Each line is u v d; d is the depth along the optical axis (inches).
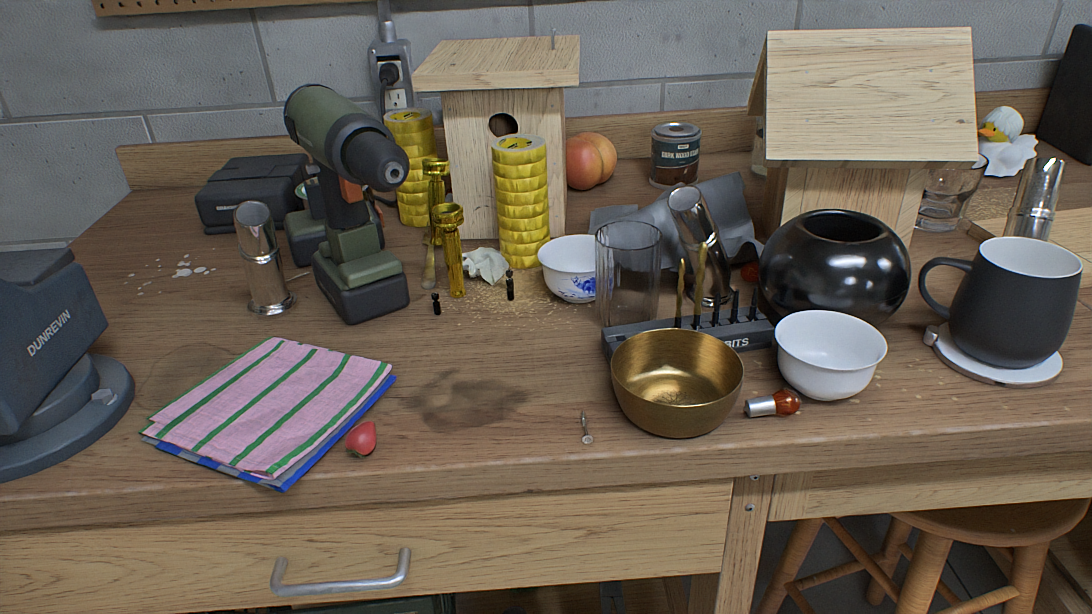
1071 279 22.23
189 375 26.80
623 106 43.77
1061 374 24.39
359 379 25.36
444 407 24.45
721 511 24.23
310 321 29.73
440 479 22.25
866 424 22.70
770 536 62.43
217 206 36.76
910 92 27.57
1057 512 33.57
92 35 39.96
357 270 27.89
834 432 22.45
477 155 33.36
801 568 59.45
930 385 24.22
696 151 39.25
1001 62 43.64
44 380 23.16
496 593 49.53
